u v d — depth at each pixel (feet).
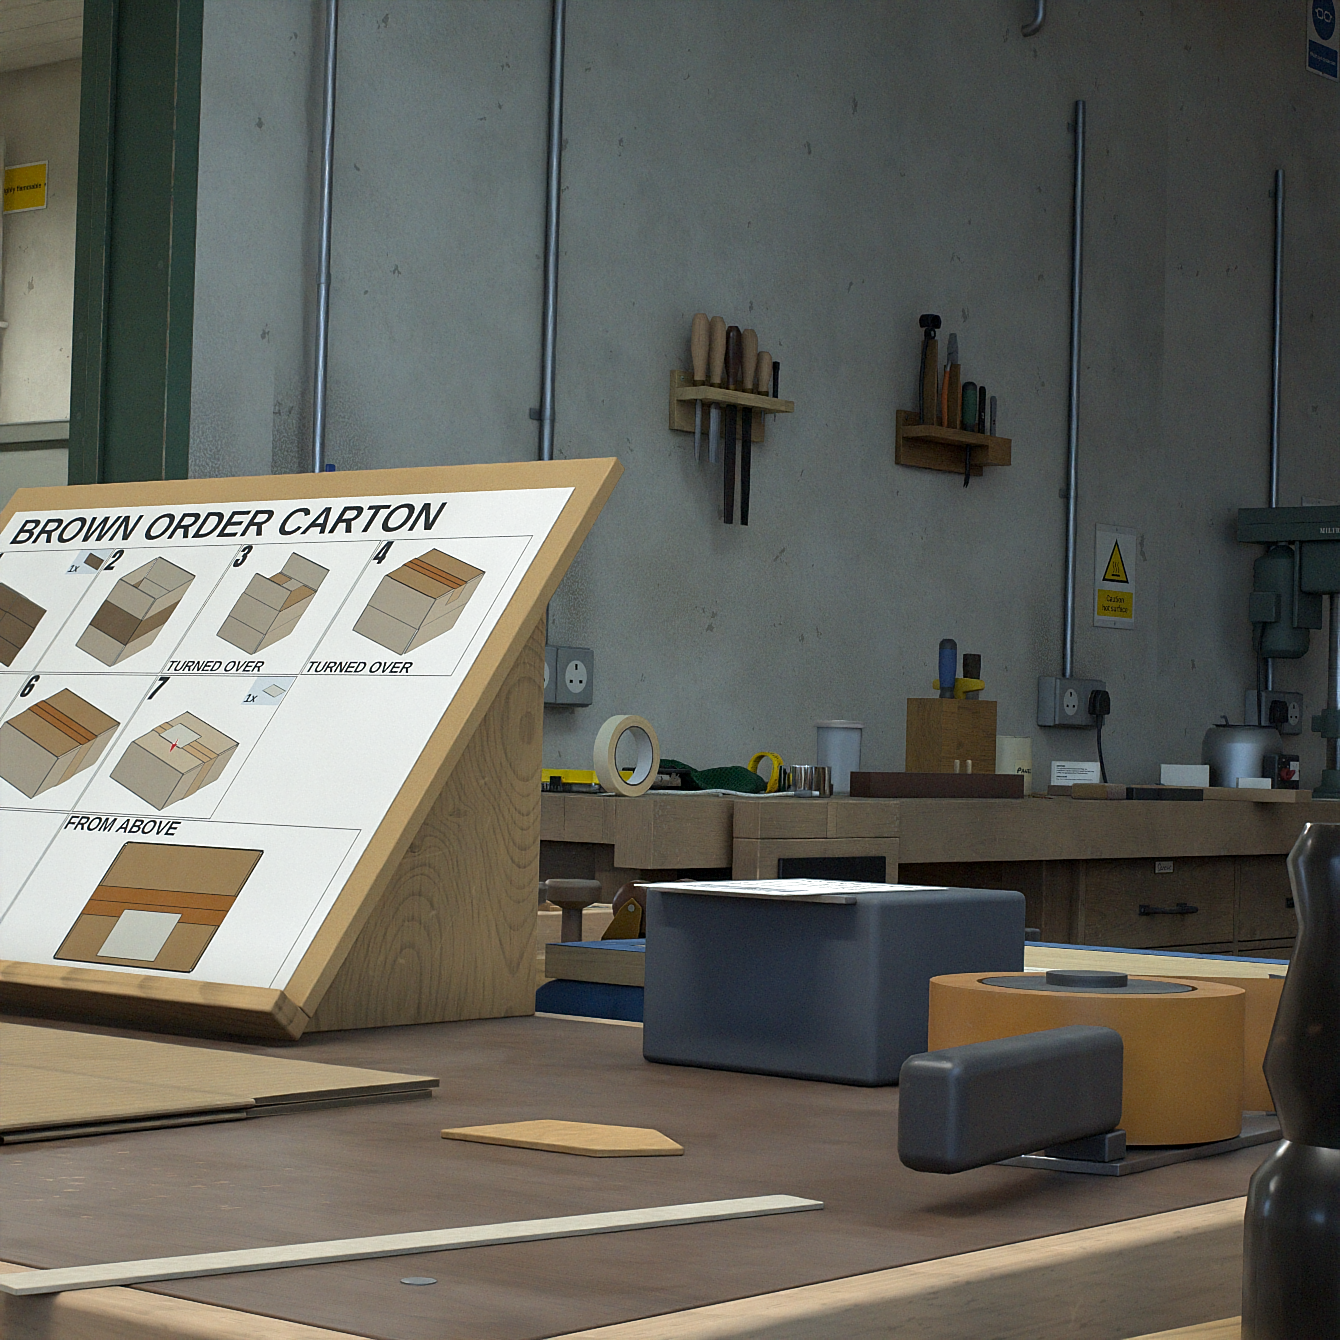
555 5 15.120
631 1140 3.248
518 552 4.685
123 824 4.733
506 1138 3.245
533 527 4.710
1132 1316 2.740
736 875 13.115
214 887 4.499
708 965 4.067
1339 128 21.740
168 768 4.774
